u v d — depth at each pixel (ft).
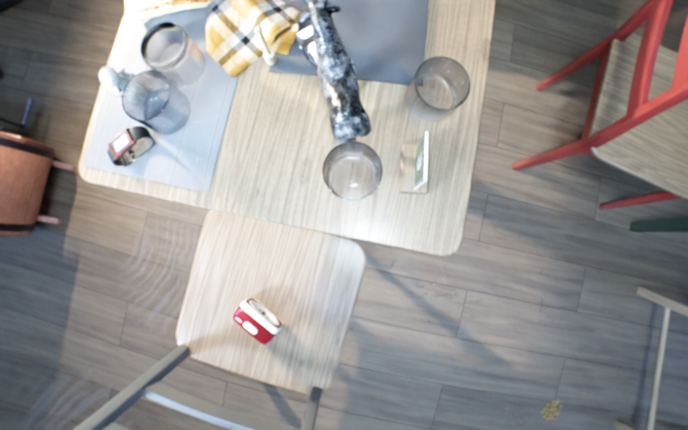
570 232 4.515
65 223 4.509
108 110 2.111
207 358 2.928
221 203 2.070
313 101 2.121
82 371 4.339
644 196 3.677
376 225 2.062
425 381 4.356
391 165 2.090
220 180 2.081
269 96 2.123
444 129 2.109
